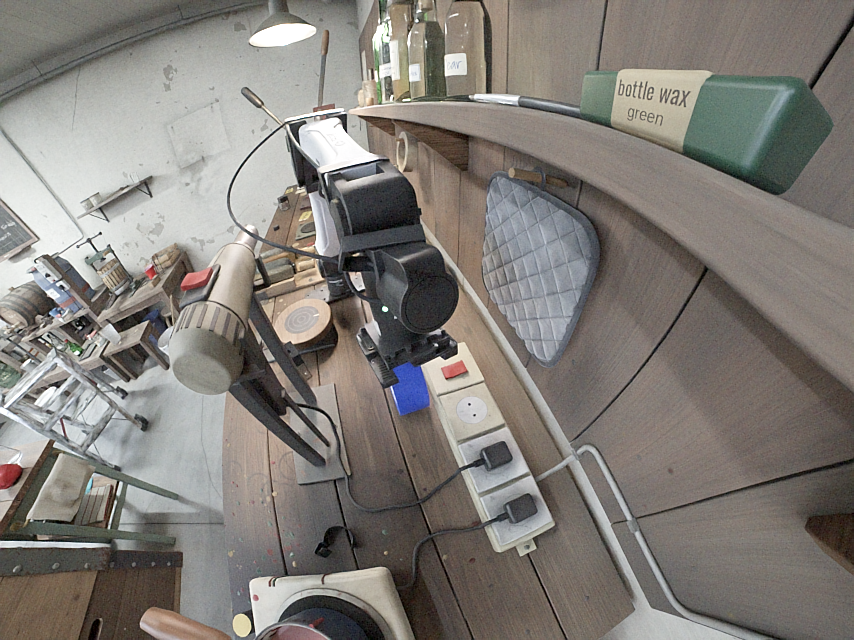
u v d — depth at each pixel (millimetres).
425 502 365
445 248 667
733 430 101
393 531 331
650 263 165
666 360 166
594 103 83
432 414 474
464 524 336
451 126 131
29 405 581
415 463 412
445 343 336
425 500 364
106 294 1281
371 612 195
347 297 695
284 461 405
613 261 207
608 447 252
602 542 275
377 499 369
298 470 389
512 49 194
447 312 247
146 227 1346
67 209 876
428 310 235
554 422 436
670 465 158
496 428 413
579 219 190
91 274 1260
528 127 76
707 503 113
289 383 521
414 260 211
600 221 207
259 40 329
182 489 947
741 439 94
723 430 109
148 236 1401
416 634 209
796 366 62
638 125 66
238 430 439
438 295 233
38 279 770
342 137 277
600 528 306
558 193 249
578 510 325
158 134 974
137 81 693
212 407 1356
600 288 234
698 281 125
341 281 659
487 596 248
